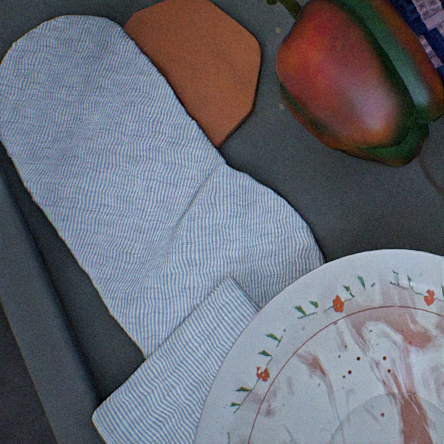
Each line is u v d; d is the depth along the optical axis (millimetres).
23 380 1163
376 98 356
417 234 404
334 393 345
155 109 412
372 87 355
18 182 409
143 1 449
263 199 400
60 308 378
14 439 1134
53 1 447
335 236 403
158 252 387
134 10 447
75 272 393
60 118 418
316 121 381
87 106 418
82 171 399
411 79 368
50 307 373
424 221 407
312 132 392
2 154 414
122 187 402
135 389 352
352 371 346
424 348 346
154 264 383
